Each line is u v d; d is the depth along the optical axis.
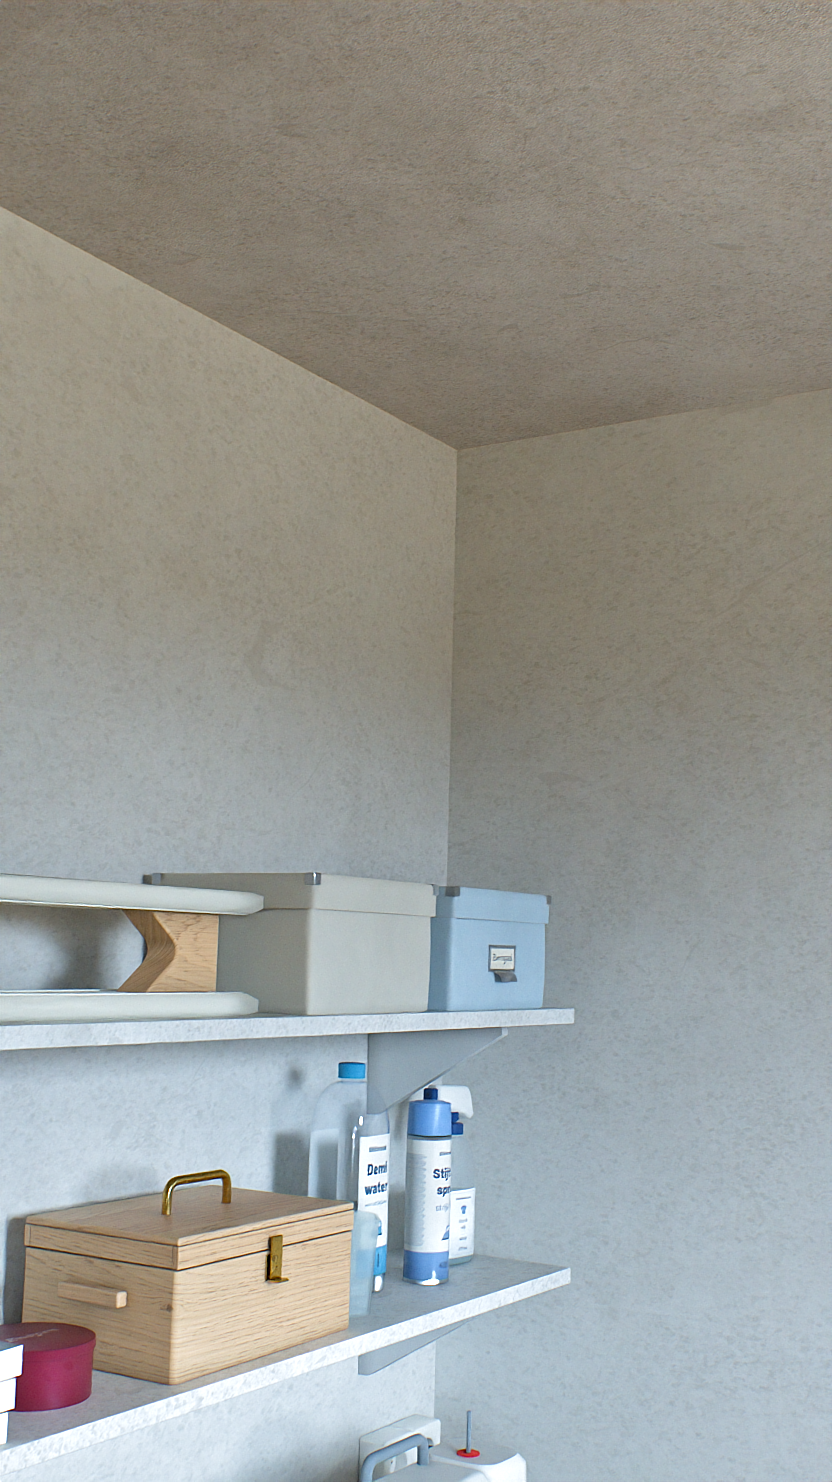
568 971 2.281
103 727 1.803
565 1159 2.246
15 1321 1.649
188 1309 1.531
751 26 1.343
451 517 2.473
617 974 2.240
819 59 1.389
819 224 1.700
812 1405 2.021
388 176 1.622
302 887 1.723
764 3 1.310
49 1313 1.596
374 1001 1.813
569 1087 2.257
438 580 2.431
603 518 2.345
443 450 2.463
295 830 2.096
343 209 1.697
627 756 2.275
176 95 1.477
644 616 2.289
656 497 2.303
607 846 2.273
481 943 2.017
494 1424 2.251
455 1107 2.170
